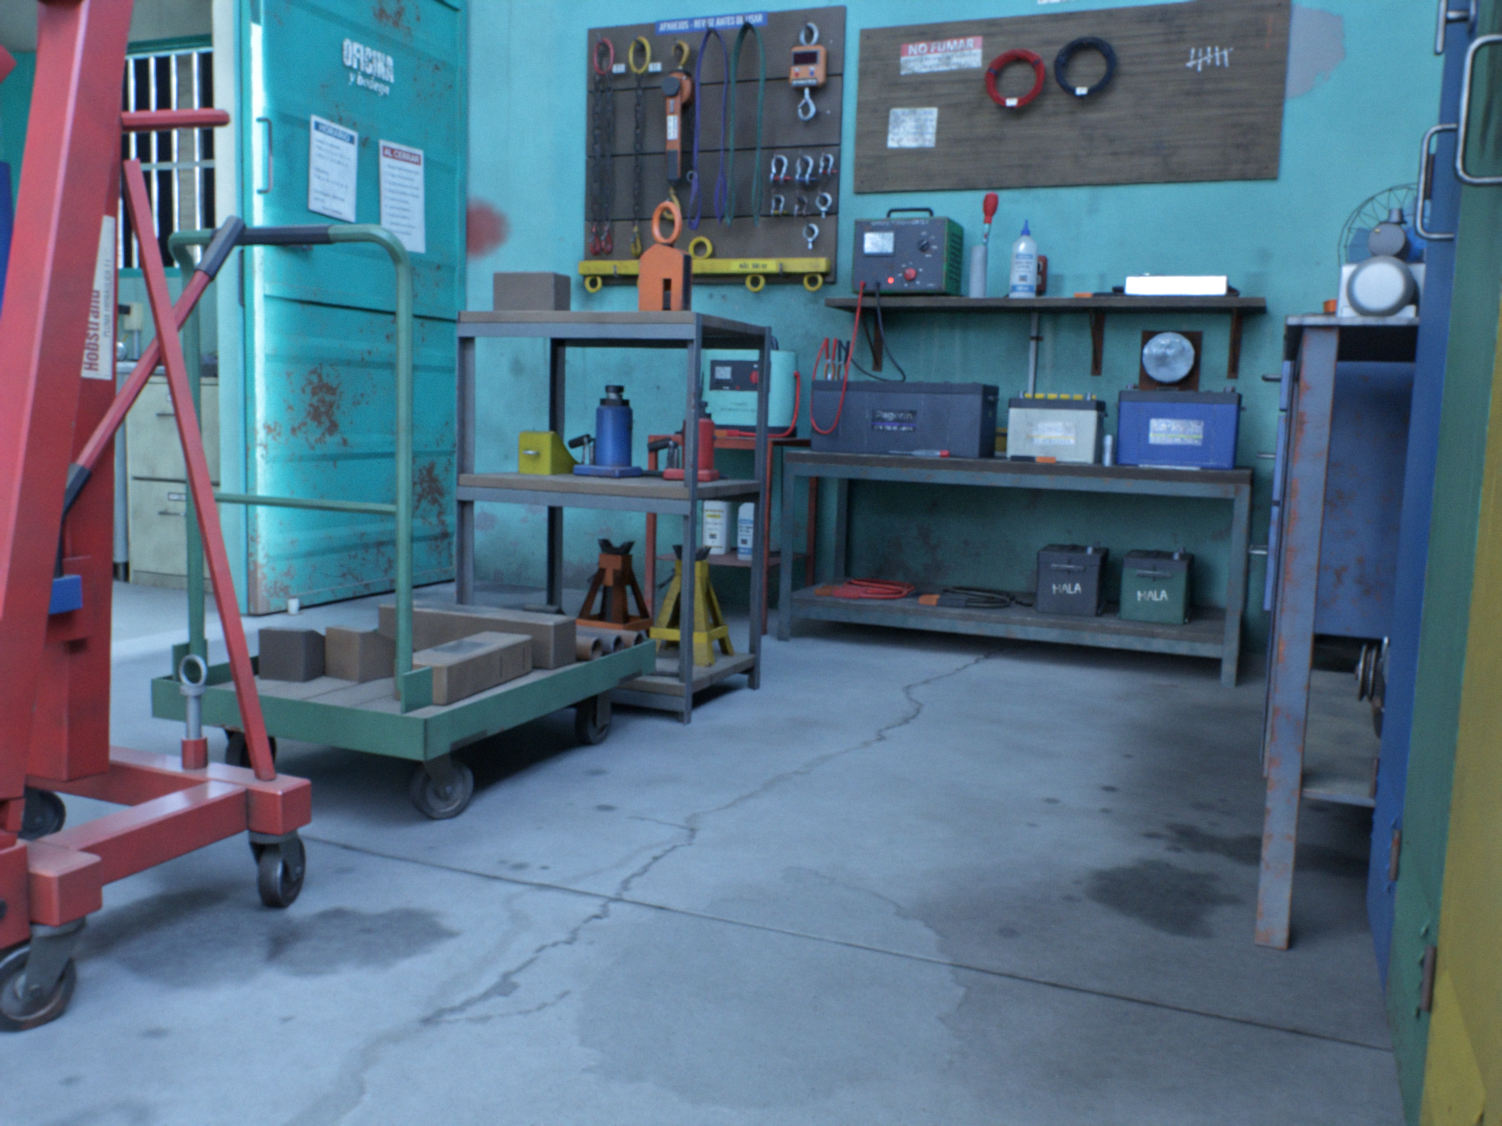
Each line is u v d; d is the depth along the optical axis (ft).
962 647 12.205
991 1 12.688
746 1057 4.359
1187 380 12.304
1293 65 11.728
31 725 4.349
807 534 13.675
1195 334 12.238
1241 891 6.061
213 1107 3.948
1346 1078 4.350
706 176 13.918
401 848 6.269
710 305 14.131
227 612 5.345
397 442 6.196
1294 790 5.313
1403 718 4.254
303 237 6.124
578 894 5.756
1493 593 2.756
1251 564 12.269
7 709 4.261
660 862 6.193
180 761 5.624
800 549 14.002
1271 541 8.359
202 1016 4.520
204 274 5.581
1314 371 5.135
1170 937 5.492
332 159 12.994
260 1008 4.593
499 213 15.032
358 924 5.351
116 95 4.476
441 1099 4.035
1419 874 3.566
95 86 4.396
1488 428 2.995
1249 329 12.079
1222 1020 4.743
